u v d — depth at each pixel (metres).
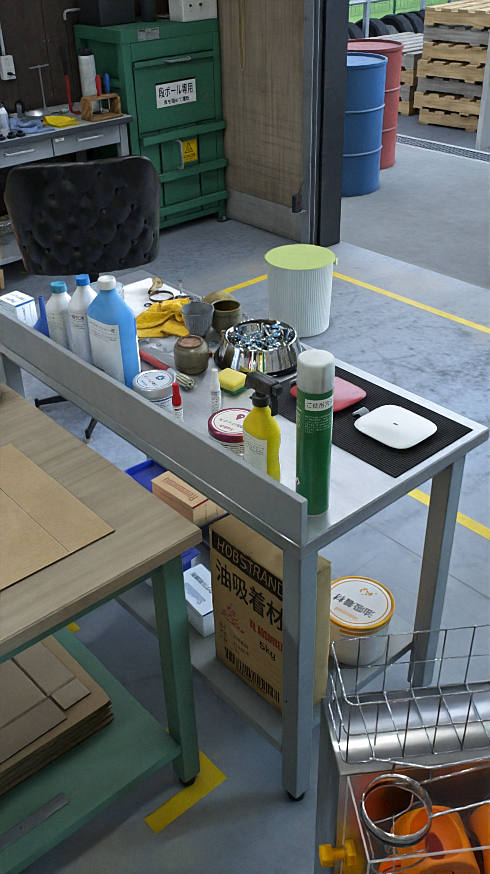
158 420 1.699
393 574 2.645
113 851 1.896
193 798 2.002
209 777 2.049
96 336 1.874
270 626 1.854
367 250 5.072
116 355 1.863
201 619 2.166
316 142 4.742
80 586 1.480
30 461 1.808
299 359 1.396
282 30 4.658
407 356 3.893
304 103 4.611
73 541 1.577
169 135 5.042
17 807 1.798
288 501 1.451
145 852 1.892
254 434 1.562
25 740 1.844
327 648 1.918
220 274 4.808
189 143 5.209
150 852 1.892
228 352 2.031
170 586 1.660
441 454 1.711
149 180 2.947
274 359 1.999
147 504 1.676
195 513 2.517
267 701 2.013
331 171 4.890
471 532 2.809
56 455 1.834
